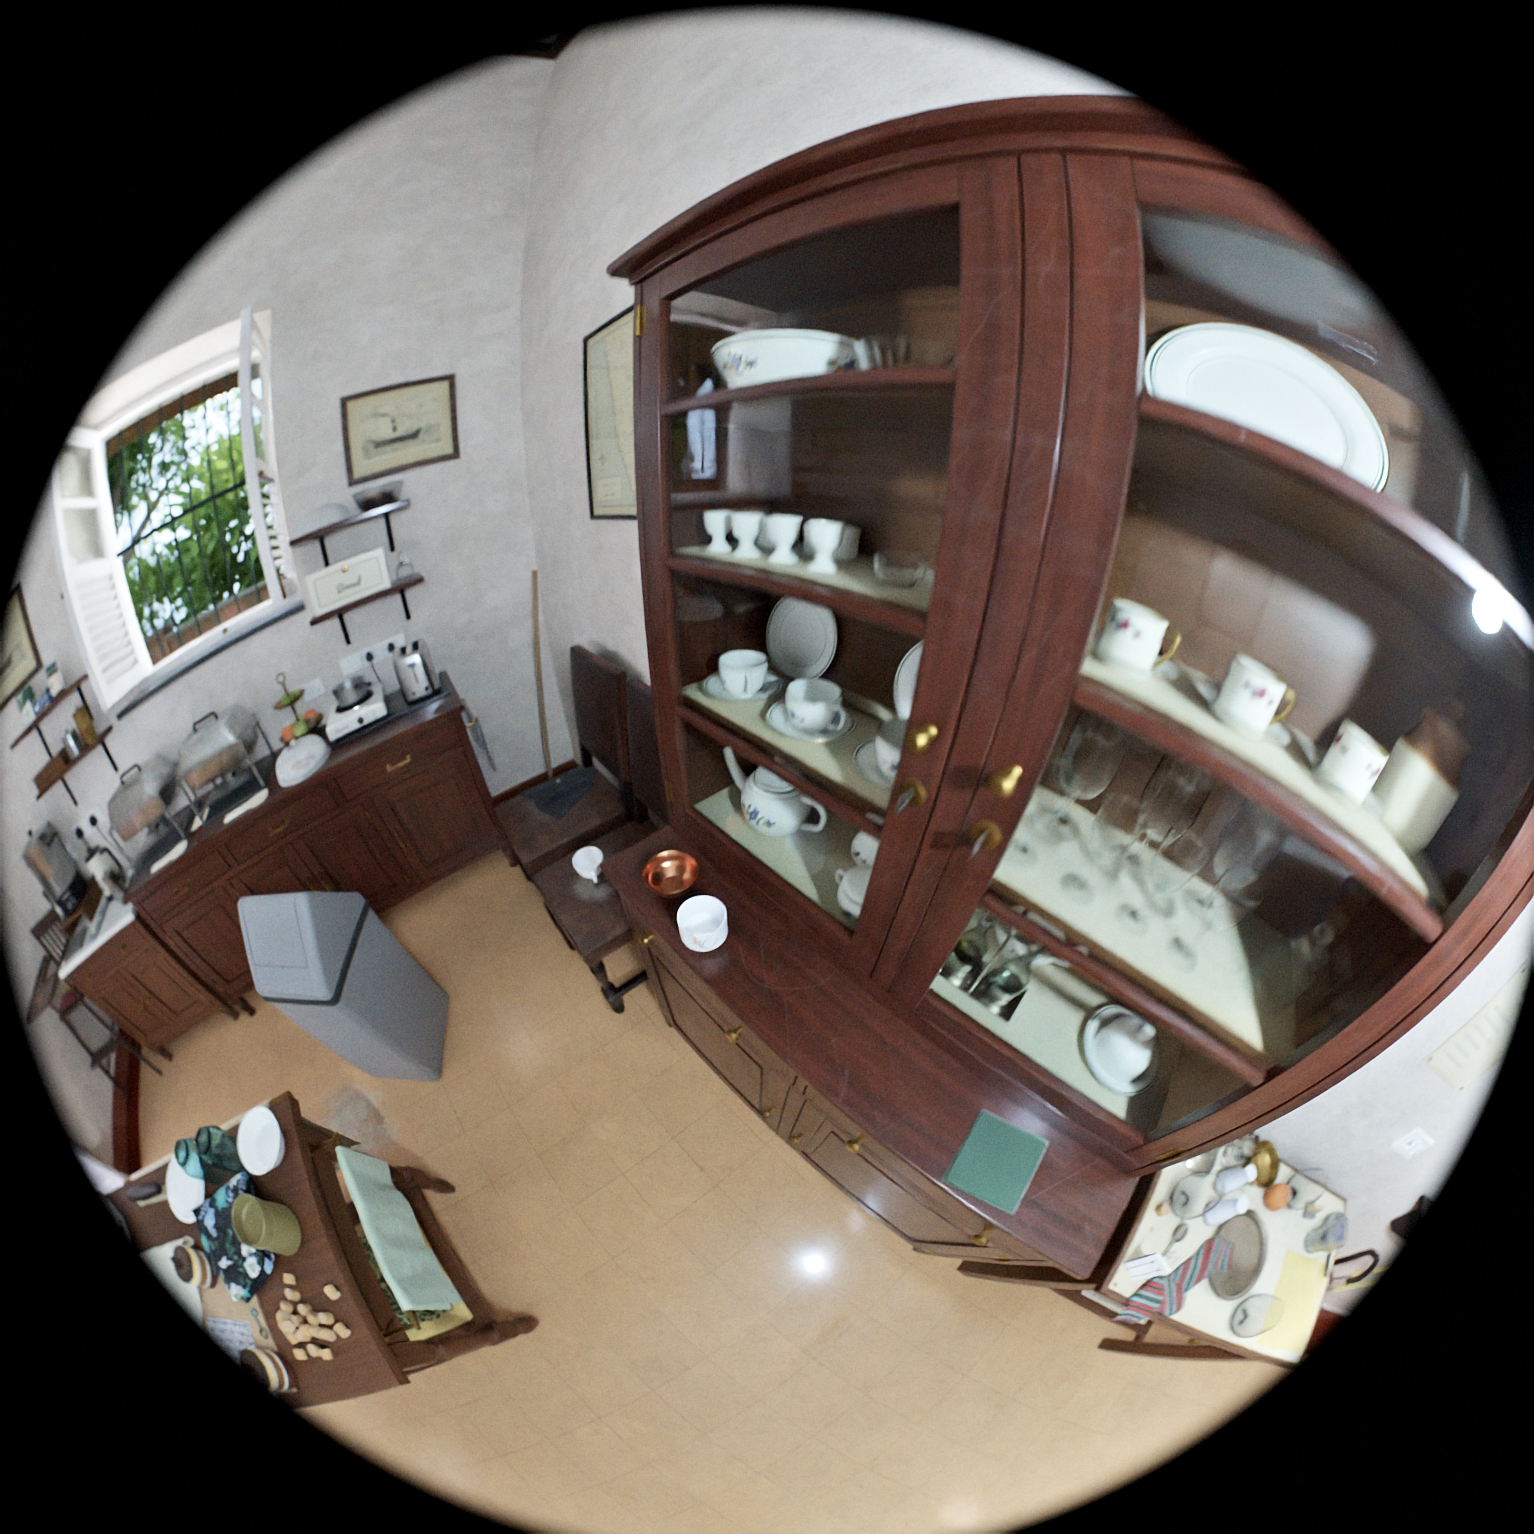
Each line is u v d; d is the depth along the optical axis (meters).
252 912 0.690
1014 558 0.290
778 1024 0.664
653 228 0.534
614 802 1.711
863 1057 0.617
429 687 1.464
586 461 1.141
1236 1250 0.226
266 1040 0.992
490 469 1.445
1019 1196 0.411
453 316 0.892
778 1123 0.999
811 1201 0.984
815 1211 0.958
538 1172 0.974
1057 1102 0.465
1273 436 0.104
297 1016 0.765
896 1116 0.538
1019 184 0.094
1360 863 0.140
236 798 0.956
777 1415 0.410
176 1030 0.676
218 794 0.918
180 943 0.716
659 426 0.491
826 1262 0.824
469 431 1.279
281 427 0.676
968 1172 0.454
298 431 0.743
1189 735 0.246
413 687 1.420
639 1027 1.437
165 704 0.722
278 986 0.693
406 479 1.207
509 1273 0.680
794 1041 0.640
